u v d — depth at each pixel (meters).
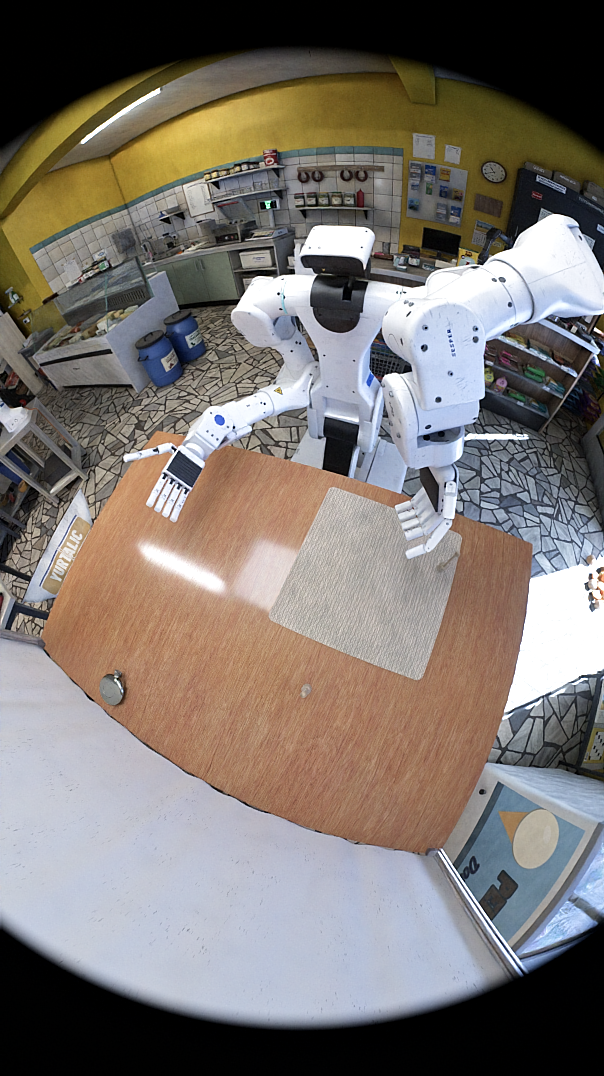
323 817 0.429
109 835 0.200
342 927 0.142
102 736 0.441
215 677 0.581
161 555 0.715
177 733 0.529
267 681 0.571
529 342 1.186
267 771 0.486
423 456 0.319
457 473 0.332
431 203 1.341
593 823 0.218
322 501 0.734
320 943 0.109
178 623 0.638
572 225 0.085
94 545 0.751
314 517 0.717
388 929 0.132
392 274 1.196
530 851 0.332
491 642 0.548
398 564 0.645
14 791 0.156
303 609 0.625
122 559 0.722
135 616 0.652
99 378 2.235
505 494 1.506
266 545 0.699
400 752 0.479
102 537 0.759
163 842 0.244
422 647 0.564
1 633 0.486
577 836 0.230
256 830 0.367
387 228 1.808
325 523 0.704
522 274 0.140
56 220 1.144
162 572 0.695
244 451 0.827
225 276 2.500
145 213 1.937
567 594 1.208
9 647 0.487
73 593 0.693
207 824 0.335
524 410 1.615
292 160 1.237
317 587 0.642
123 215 1.854
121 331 1.752
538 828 0.380
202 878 0.198
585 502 1.420
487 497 1.510
